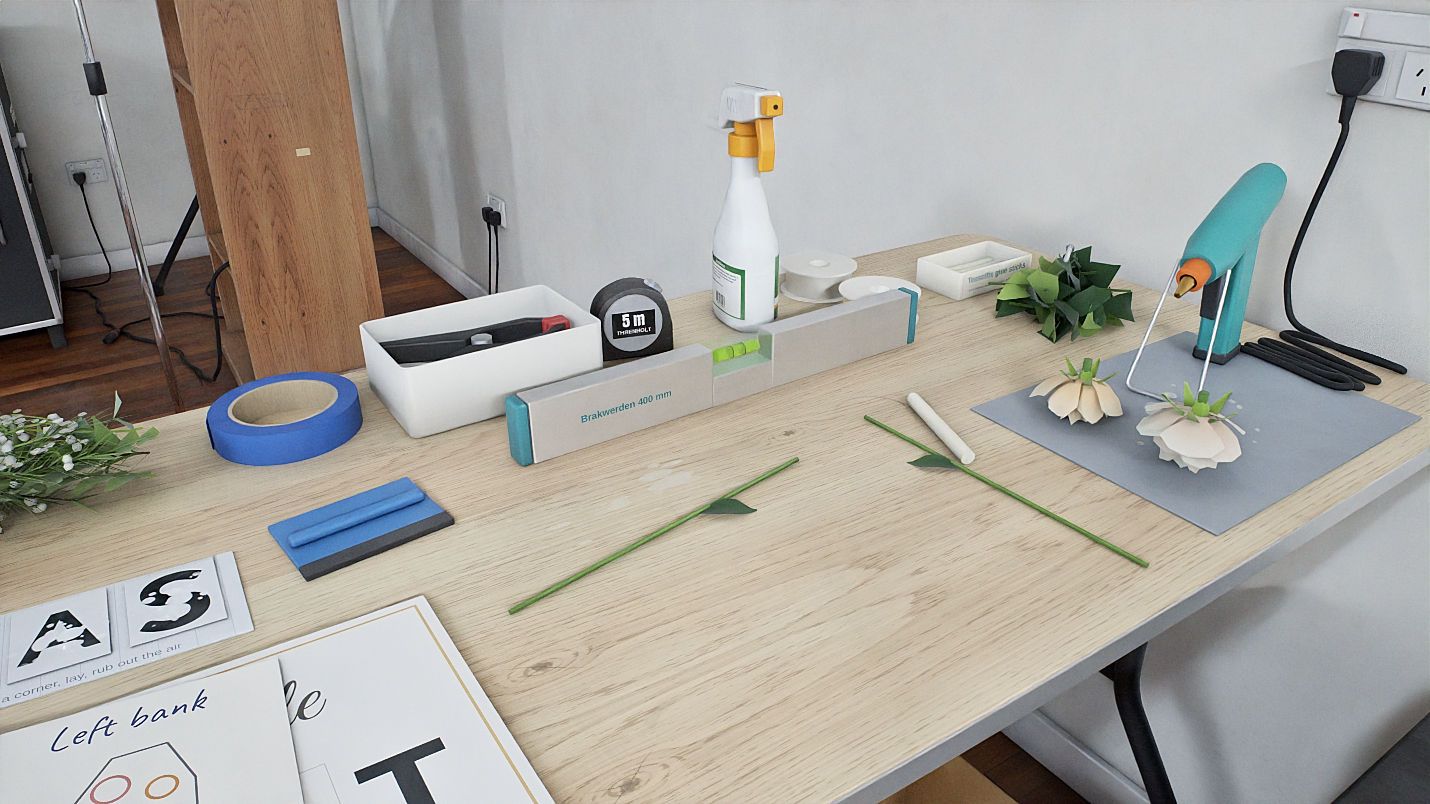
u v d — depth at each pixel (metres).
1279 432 0.751
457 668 0.516
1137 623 0.553
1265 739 1.095
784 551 0.619
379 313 2.528
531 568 0.604
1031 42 1.134
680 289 1.985
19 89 3.084
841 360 0.868
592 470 0.710
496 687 0.510
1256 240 0.820
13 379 2.620
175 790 0.437
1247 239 0.778
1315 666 1.022
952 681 0.512
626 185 2.069
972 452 0.711
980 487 0.686
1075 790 1.359
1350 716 1.000
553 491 0.685
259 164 2.234
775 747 0.473
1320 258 0.917
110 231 3.390
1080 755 1.335
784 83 1.540
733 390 0.806
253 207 2.262
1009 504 0.666
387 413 0.793
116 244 3.416
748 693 0.506
